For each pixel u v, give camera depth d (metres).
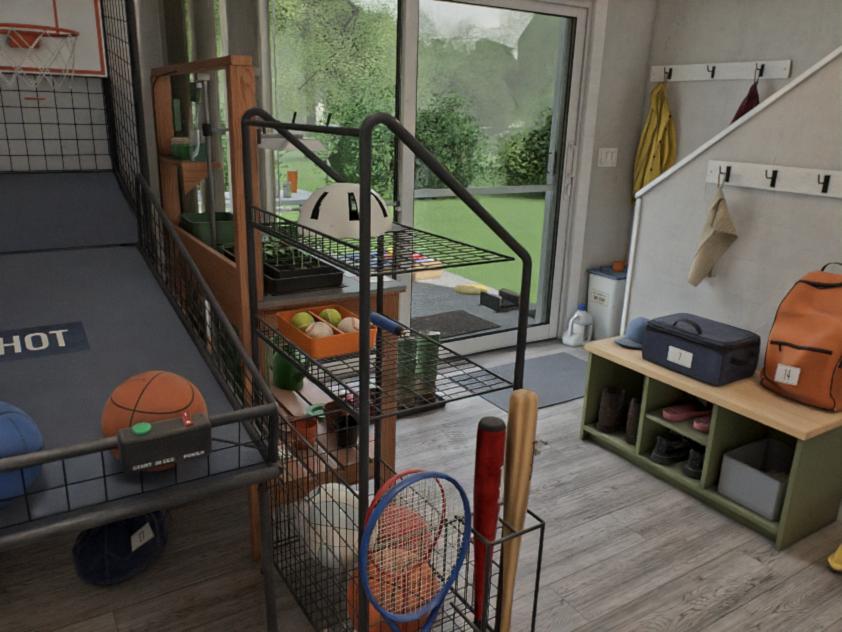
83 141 2.625
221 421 1.163
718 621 1.953
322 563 1.753
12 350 1.539
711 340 2.451
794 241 2.474
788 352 2.330
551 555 2.224
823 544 2.325
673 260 2.933
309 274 2.084
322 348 1.661
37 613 1.908
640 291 3.109
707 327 2.600
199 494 1.178
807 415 2.246
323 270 2.105
